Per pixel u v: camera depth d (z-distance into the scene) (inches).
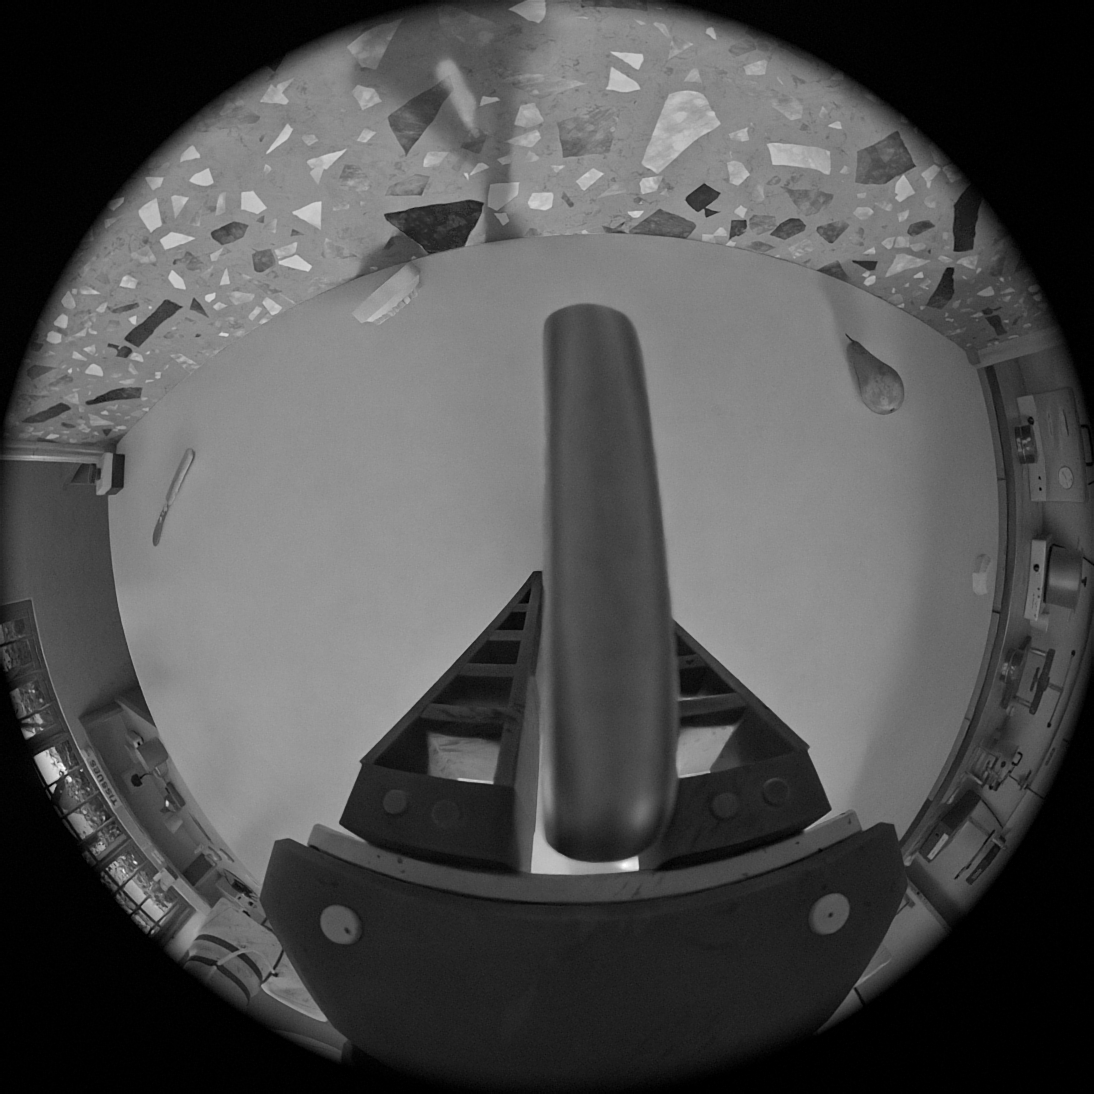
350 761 11.30
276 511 10.40
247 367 9.87
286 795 11.82
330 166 3.79
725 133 3.50
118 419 8.30
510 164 5.63
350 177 4.54
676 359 9.72
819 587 10.28
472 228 8.45
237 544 10.56
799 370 9.57
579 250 9.37
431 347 9.82
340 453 10.18
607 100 3.11
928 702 10.77
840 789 11.25
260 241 5.27
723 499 10.09
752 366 9.64
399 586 10.53
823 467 9.88
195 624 11.02
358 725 11.09
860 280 8.26
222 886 16.46
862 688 10.65
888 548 10.06
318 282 8.85
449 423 10.05
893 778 11.32
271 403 10.03
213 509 10.46
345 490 10.29
